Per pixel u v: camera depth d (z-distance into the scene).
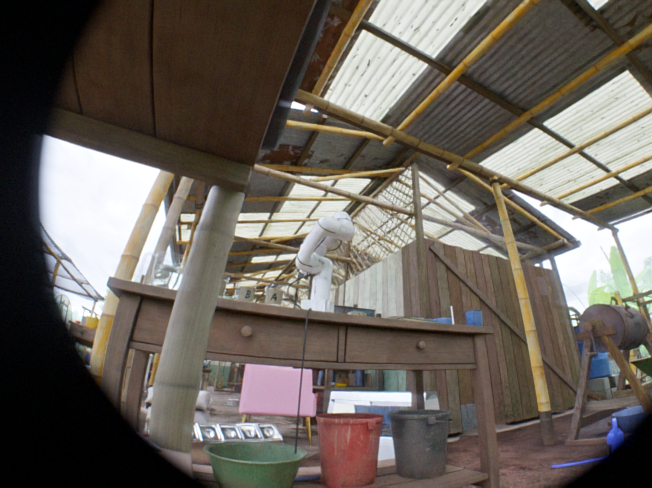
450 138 3.288
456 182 4.962
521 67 2.409
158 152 0.370
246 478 0.760
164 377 0.282
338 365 0.996
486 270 4.164
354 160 4.494
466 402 3.011
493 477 1.028
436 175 5.051
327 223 1.226
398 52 2.366
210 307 0.345
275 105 0.344
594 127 2.983
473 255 4.175
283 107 0.372
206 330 0.332
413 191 4.260
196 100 0.331
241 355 0.945
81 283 6.371
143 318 0.772
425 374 3.012
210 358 0.817
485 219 5.559
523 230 5.431
